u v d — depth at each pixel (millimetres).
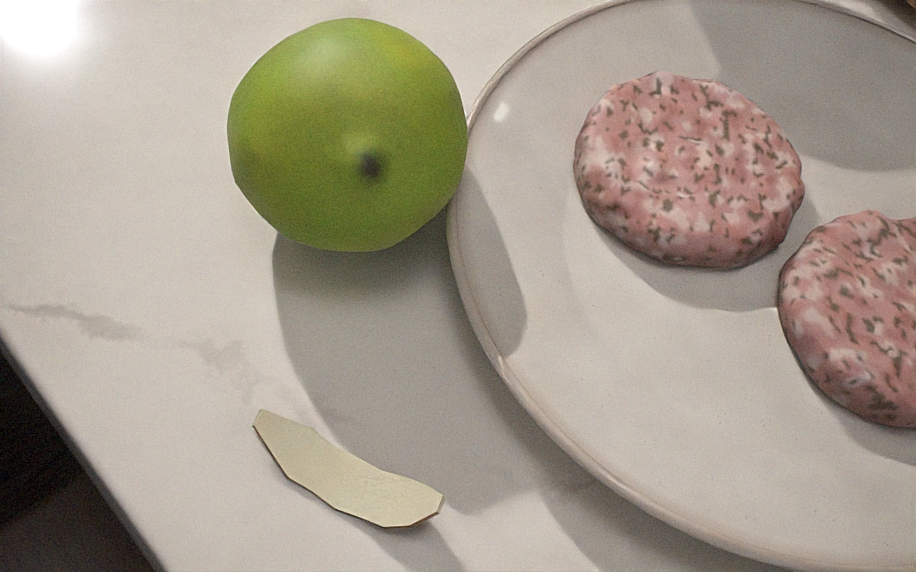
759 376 303
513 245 310
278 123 266
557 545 277
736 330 310
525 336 290
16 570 526
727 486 276
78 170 322
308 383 293
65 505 544
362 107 265
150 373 288
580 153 326
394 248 321
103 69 345
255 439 282
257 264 312
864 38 372
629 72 357
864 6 410
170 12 362
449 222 302
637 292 313
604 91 351
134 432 279
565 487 286
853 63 370
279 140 267
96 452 275
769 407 297
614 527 281
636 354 301
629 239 316
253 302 305
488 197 315
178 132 335
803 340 299
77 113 334
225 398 287
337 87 265
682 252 311
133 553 541
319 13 371
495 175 320
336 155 265
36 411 1241
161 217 316
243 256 313
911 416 289
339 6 374
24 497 1184
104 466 273
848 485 284
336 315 306
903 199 346
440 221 329
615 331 305
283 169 268
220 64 352
